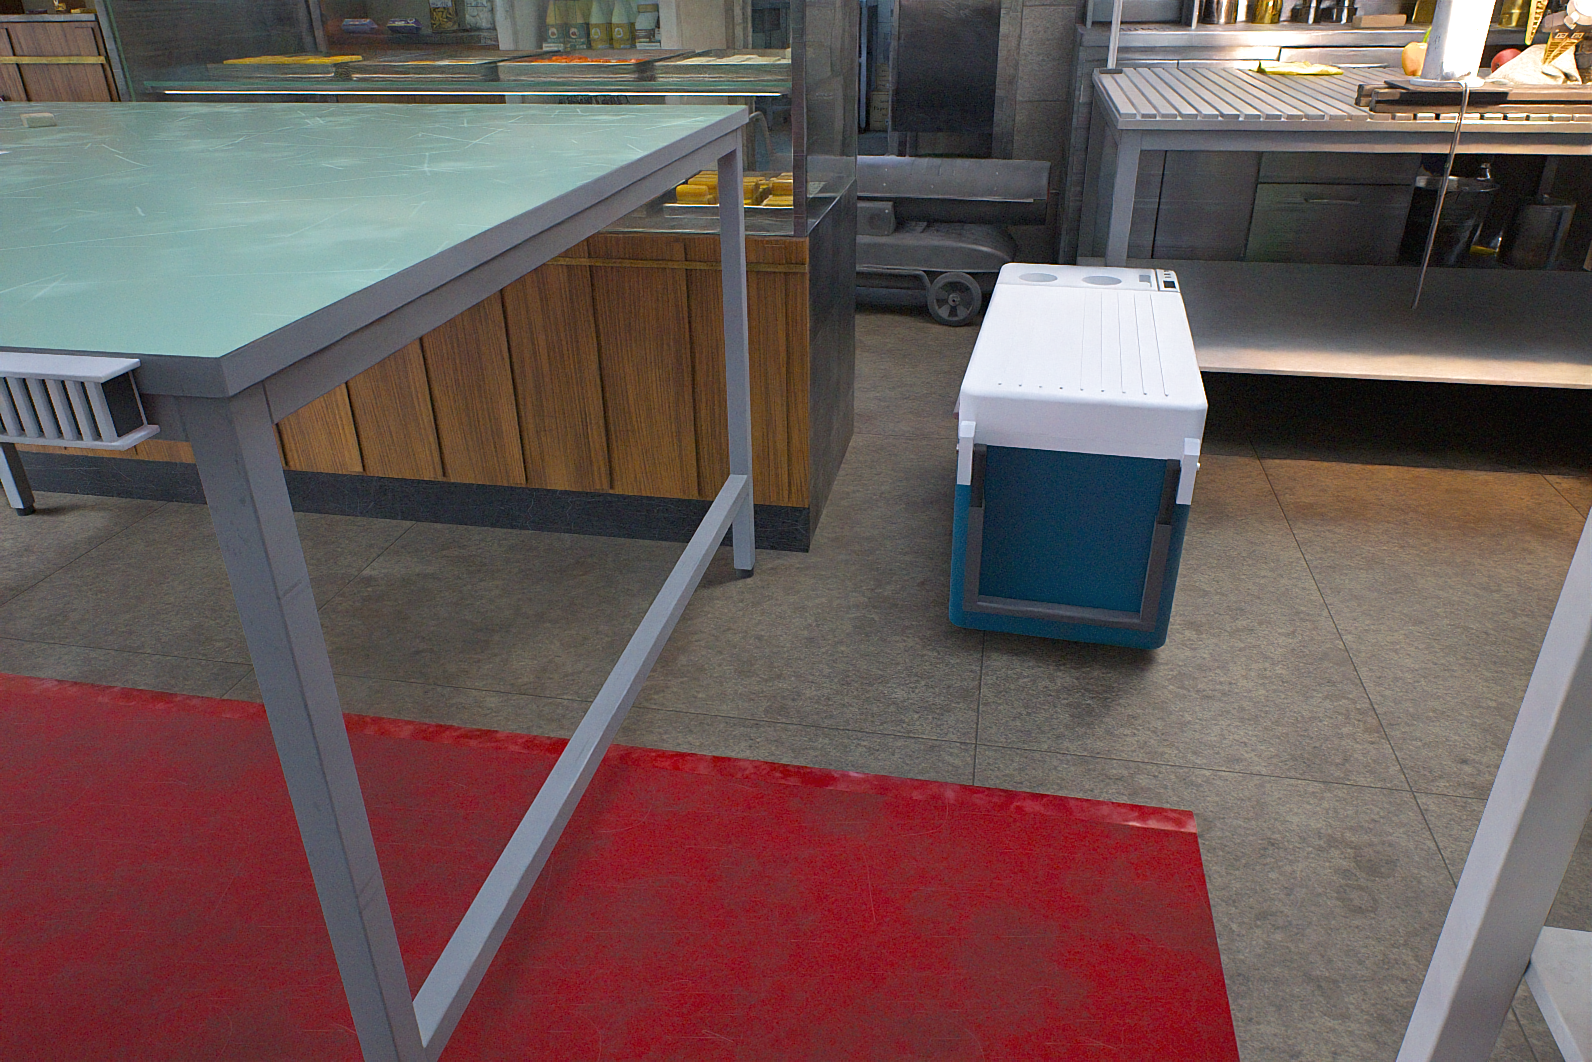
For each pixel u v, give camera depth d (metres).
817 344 2.110
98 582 2.118
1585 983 0.731
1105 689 1.754
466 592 2.062
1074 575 1.748
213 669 1.843
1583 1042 0.691
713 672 1.813
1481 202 3.342
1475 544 2.172
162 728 1.692
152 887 1.395
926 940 1.300
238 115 1.726
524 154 1.297
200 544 2.255
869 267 3.571
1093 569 1.734
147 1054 1.177
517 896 1.105
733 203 1.776
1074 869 1.399
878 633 1.913
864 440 2.703
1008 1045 1.171
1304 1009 1.211
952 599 1.843
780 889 1.376
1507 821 0.713
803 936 1.308
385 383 2.197
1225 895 1.361
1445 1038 0.793
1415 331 2.658
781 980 1.251
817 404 2.164
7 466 2.330
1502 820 0.720
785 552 2.186
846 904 1.352
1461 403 2.868
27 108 1.875
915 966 1.266
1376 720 1.672
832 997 1.229
